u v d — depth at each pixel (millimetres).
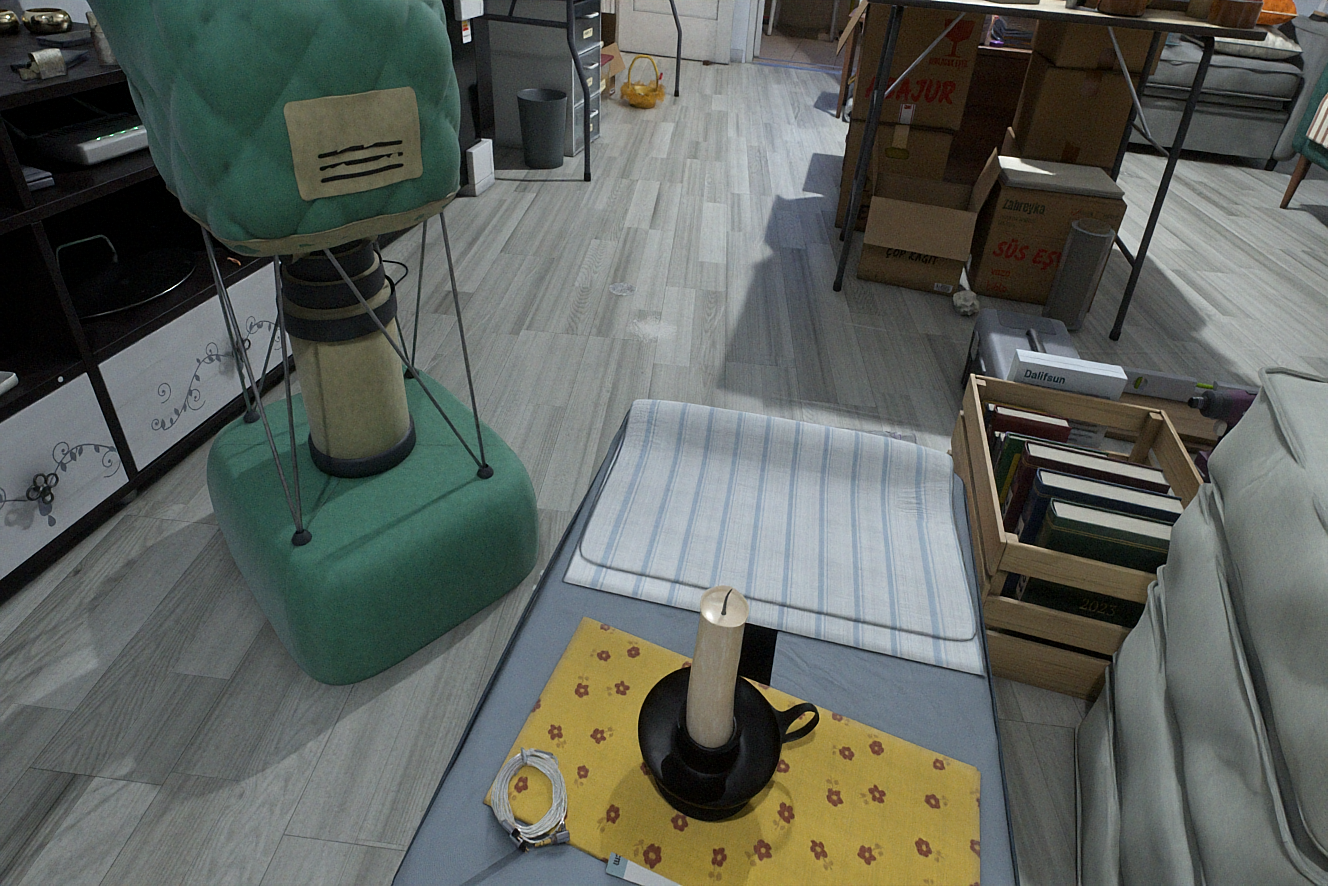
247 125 802
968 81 2410
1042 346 1632
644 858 624
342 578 1041
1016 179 2178
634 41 5254
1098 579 1051
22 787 963
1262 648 640
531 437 1619
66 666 1108
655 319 2088
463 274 2251
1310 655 570
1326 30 3421
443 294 2138
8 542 1157
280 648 1153
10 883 874
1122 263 2621
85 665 1111
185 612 1198
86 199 1189
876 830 653
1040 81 2394
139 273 1415
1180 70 3577
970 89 2807
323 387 1107
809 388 1843
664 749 668
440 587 1144
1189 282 2518
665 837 638
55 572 1249
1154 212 1967
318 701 1084
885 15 2379
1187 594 811
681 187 3010
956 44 2369
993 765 713
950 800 677
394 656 1128
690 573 880
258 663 1130
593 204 2796
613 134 3580
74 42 1321
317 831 939
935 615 849
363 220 936
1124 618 1109
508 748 697
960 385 1895
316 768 1004
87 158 1249
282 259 1032
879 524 967
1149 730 821
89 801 954
